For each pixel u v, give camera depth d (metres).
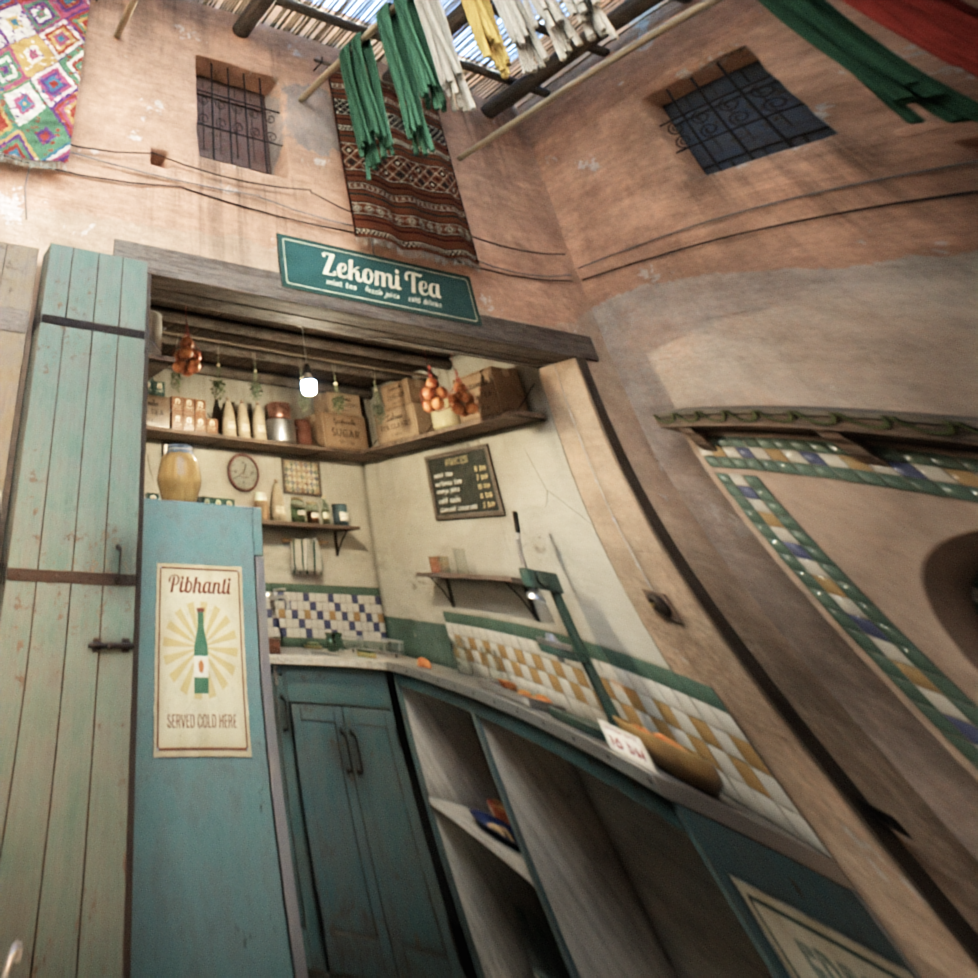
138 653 2.071
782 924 2.666
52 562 1.995
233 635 2.323
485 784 3.628
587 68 4.232
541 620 3.480
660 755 2.841
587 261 3.926
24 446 2.142
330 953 3.160
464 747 3.660
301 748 3.382
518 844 3.127
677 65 3.713
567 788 3.295
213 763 2.128
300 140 3.668
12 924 1.662
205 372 4.641
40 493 2.086
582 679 3.317
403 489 4.510
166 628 2.257
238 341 4.277
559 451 3.521
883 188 3.030
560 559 3.426
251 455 4.680
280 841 2.124
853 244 3.036
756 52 3.443
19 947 1.460
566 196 4.161
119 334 2.475
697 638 3.008
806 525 2.941
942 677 2.792
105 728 1.838
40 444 2.164
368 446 4.953
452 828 3.482
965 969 2.741
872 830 2.790
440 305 3.364
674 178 3.574
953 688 2.782
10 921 1.662
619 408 3.480
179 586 2.343
